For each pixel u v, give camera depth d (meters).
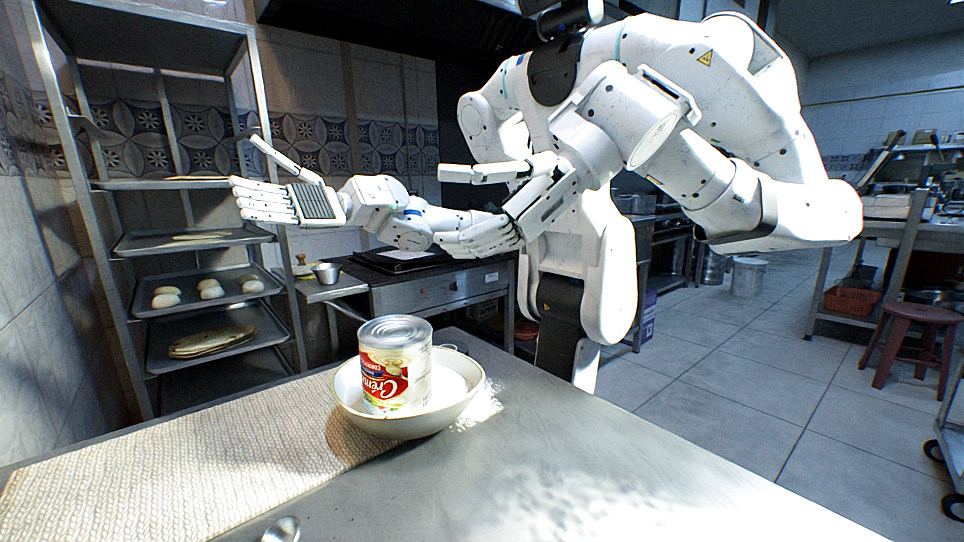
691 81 0.503
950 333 1.900
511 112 0.793
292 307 1.389
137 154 1.511
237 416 0.477
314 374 0.578
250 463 0.397
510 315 2.046
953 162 2.630
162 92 1.488
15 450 0.686
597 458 0.402
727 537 0.312
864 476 1.486
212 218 1.708
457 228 0.803
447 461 0.401
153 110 1.516
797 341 2.688
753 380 2.190
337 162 2.009
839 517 0.328
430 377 0.426
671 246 4.226
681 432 1.758
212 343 1.304
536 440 0.431
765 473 1.509
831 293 2.811
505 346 2.112
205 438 0.437
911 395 2.017
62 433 0.904
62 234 1.277
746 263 3.588
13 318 0.795
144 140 1.516
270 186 0.611
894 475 1.488
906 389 2.074
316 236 2.013
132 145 1.496
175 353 1.257
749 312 3.268
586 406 0.493
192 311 1.727
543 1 0.618
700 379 2.211
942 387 1.946
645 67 0.418
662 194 4.165
